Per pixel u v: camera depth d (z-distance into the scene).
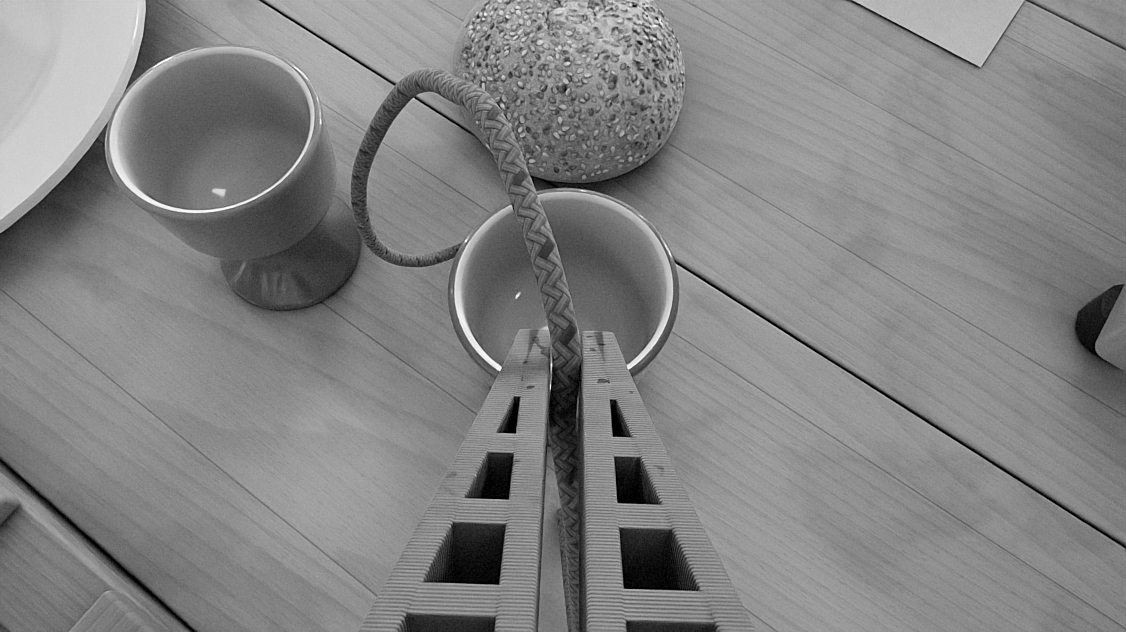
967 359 0.237
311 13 0.283
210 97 0.211
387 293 0.244
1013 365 0.237
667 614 0.061
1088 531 0.219
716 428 0.229
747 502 0.221
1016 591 0.213
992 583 0.214
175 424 0.228
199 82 0.206
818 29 0.283
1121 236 0.253
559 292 0.094
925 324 0.242
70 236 0.250
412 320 0.240
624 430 0.085
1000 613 0.211
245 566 0.214
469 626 0.061
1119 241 0.253
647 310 0.196
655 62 0.239
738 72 0.276
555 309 0.094
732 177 0.260
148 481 0.222
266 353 0.236
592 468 0.077
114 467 0.223
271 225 0.194
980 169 0.262
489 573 0.073
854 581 0.214
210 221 0.183
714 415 0.230
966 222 0.255
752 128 0.267
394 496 0.221
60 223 0.251
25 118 0.249
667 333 0.173
